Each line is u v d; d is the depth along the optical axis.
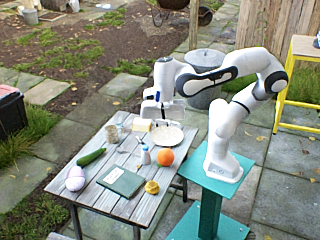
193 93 1.195
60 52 4.839
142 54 4.733
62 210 2.316
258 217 2.235
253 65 1.236
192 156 1.792
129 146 1.822
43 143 2.976
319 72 3.920
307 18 3.644
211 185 1.604
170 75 1.237
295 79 3.691
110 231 2.157
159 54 4.723
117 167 1.650
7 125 2.847
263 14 3.828
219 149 1.574
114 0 7.484
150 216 1.409
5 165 2.710
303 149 2.844
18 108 2.897
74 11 6.670
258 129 3.108
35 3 6.373
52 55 4.756
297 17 3.684
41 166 2.711
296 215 2.244
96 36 5.425
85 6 7.071
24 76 4.171
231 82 3.852
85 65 4.435
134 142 1.852
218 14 6.394
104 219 2.241
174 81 1.277
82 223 2.215
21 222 2.212
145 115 1.348
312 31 3.697
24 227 2.187
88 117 3.331
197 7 3.299
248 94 1.407
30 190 2.483
